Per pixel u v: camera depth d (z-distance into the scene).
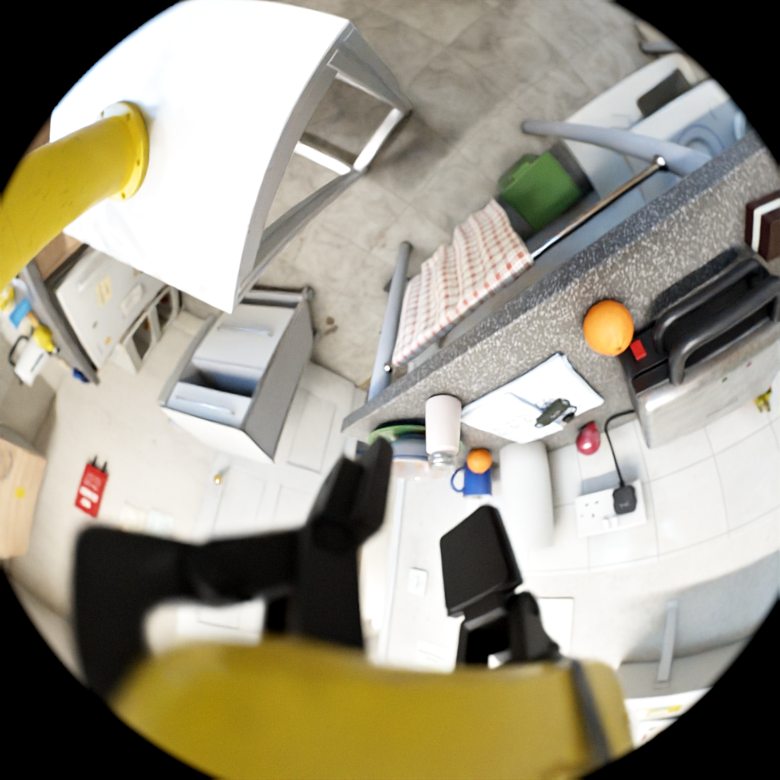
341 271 1.208
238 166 0.141
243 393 1.123
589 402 0.344
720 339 0.120
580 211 0.712
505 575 0.060
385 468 0.070
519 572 0.061
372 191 0.861
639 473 0.344
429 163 0.744
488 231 0.460
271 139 0.126
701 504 0.203
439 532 0.730
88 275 0.403
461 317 0.457
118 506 0.763
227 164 0.138
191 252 0.210
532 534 0.389
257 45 0.053
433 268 0.663
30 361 0.308
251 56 0.060
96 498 0.660
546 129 0.415
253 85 0.083
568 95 0.383
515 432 0.439
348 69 0.109
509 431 0.435
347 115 0.592
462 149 0.678
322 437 1.685
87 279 0.406
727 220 0.072
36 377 0.441
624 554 0.292
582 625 0.272
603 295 0.201
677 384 0.158
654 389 0.183
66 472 0.572
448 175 0.775
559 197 0.604
